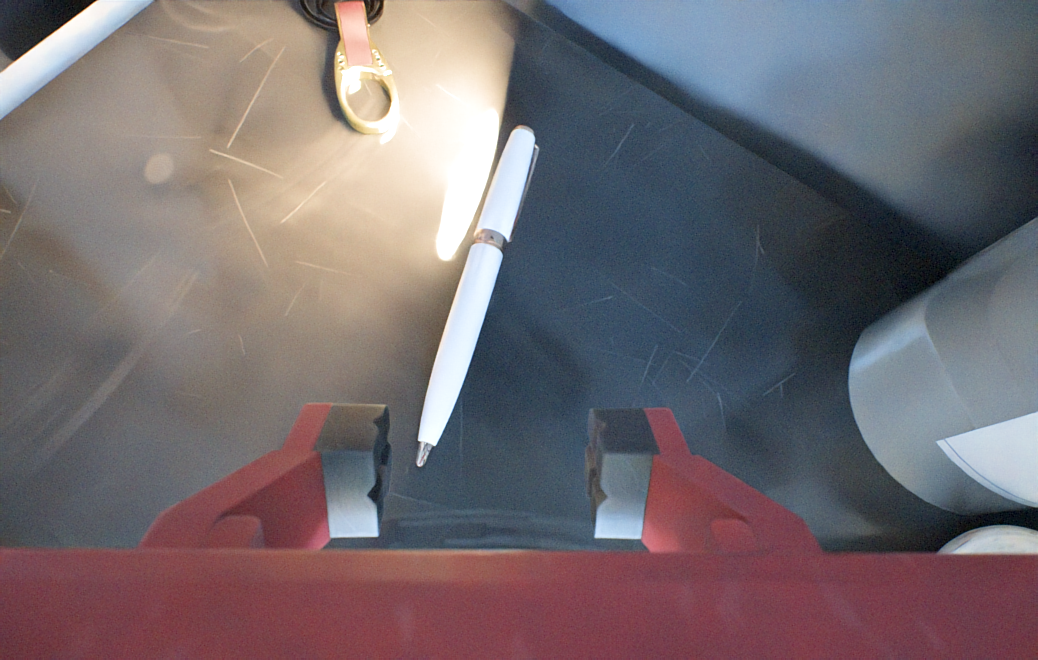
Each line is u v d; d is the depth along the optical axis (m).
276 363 0.225
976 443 0.199
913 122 0.266
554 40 0.293
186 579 0.069
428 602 0.068
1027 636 0.066
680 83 0.315
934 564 0.076
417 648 0.063
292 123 0.259
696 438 0.237
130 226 0.235
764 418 0.243
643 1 0.291
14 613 0.065
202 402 0.217
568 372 0.239
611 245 0.260
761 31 0.272
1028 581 0.073
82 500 0.202
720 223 0.271
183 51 0.263
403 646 0.063
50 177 0.237
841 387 0.252
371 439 0.110
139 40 0.262
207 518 0.089
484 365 0.235
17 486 0.201
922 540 0.235
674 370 0.245
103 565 0.071
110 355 0.218
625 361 0.243
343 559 0.073
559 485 0.224
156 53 0.261
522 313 0.244
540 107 0.279
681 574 0.073
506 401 0.232
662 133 0.283
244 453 0.213
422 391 0.229
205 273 0.233
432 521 0.214
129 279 0.228
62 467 0.204
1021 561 0.077
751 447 0.239
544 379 0.237
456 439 0.225
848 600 0.070
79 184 0.238
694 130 0.286
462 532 0.214
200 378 0.220
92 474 0.205
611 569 0.073
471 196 0.259
